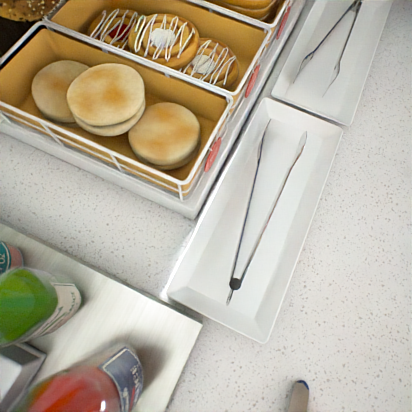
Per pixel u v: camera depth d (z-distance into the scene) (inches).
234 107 14.48
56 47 14.49
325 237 14.58
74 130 13.82
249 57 15.82
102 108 11.52
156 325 11.20
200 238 13.78
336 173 15.90
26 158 15.40
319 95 17.49
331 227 14.78
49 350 10.74
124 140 13.74
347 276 13.94
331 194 15.44
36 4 9.23
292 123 16.58
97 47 13.75
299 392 11.88
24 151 15.54
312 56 17.67
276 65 18.50
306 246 14.37
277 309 12.51
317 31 19.44
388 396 12.24
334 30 18.76
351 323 13.19
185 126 12.76
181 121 12.86
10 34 13.39
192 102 13.68
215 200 14.32
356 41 19.27
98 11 16.30
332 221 14.90
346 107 17.03
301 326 13.05
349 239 14.60
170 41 14.27
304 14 20.31
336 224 14.85
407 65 19.01
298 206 14.84
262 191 15.06
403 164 16.31
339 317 13.26
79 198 14.74
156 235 14.24
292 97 17.34
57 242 13.90
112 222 14.37
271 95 17.61
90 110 11.51
